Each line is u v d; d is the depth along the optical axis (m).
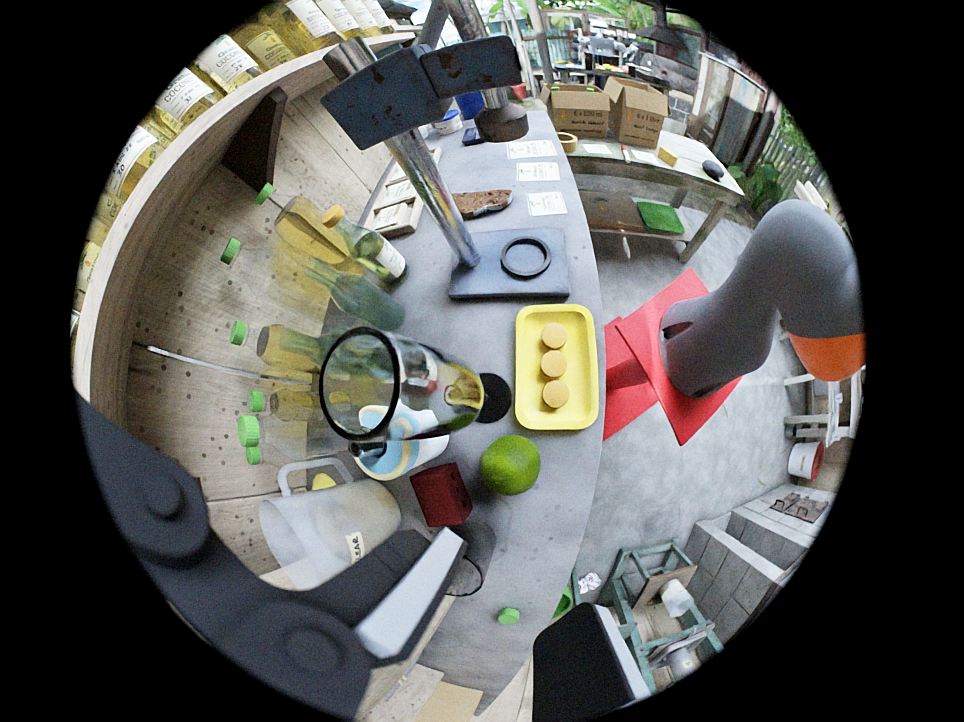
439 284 0.368
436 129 0.573
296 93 0.157
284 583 0.121
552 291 0.294
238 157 0.138
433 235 0.404
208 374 0.192
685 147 0.453
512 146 0.425
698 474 0.691
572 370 0.274
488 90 0.090
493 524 0.250
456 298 0.352
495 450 0.222
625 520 0.783
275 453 0.303
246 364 0.266
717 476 0.622
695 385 0.299
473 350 0.322
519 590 0.202
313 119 0.263
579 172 0.676
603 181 1.310
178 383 0.135
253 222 0.240
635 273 1.098
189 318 0.156
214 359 0.204
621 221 0.982
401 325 0.371
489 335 0.321
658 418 0.883
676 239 0.899
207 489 0.141
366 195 0.517
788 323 0.073
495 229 0.365
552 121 0.601
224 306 0.219
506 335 0.314
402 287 0.391
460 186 0.426
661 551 0.588
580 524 0.216
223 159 0.123
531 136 0.422
